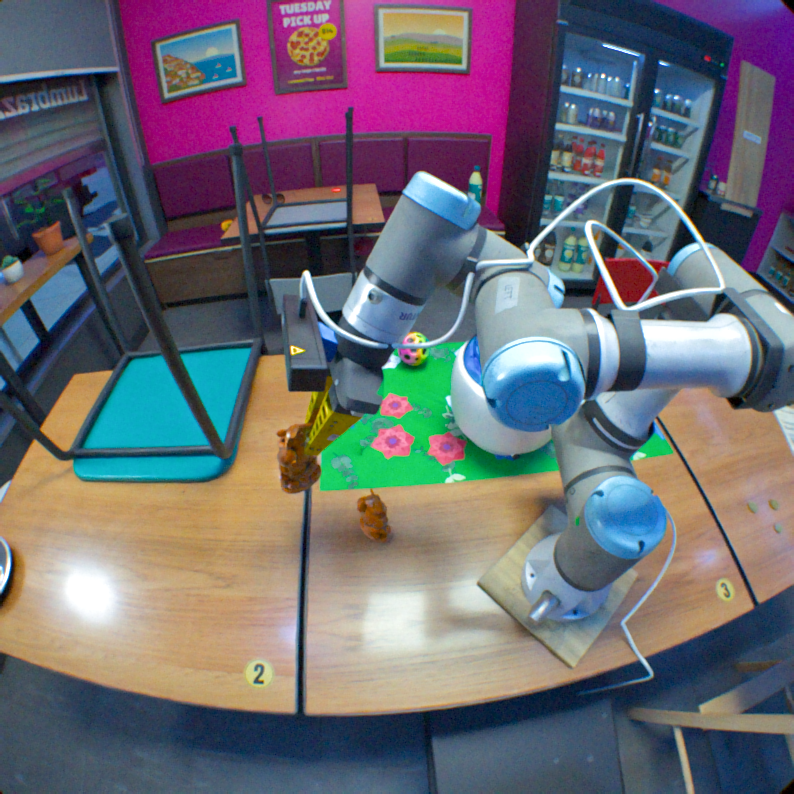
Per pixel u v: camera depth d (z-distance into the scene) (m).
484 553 0.521
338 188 1.919
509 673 0.397
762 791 0.488
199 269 2.278
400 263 0.286
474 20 1.672
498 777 0.466
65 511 0.548
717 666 0.836
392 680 0.399
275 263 2.319
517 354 0.208
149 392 0.749
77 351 1.566
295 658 0.417
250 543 0.534
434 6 1.596
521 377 0.205
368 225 1.479
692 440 0.650
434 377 0.792
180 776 0.687
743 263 2.932
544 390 0.209
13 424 1.119
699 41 1.171
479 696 0.379
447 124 2.181
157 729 0.780
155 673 0.380
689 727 0.719
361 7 1.597
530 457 0.641
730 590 0.426
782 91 1.648
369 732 0.841
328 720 0.864
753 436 0.645
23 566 0.458
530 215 2.075
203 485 0.606
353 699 0.381
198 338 2.196
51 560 0.476
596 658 0.396
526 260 0.272
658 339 0.213
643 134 1.626
